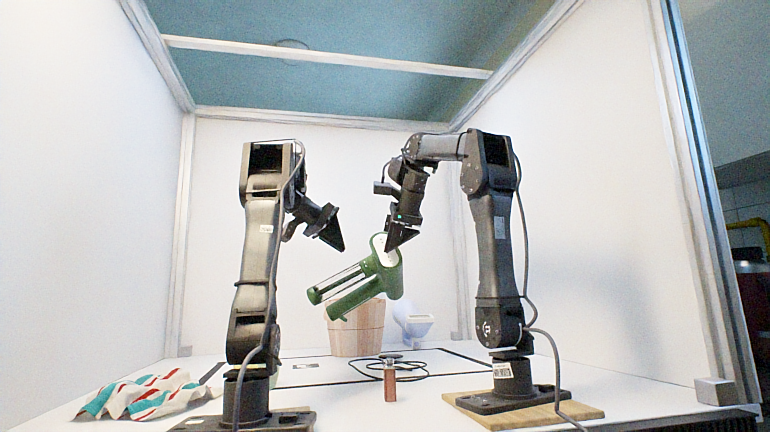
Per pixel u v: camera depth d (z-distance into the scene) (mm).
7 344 603
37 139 665
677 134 727
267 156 734
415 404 674
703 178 696
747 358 631
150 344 1215
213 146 1570
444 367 1012
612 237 911
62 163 738
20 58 621
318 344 1507
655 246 802
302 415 560
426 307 1633
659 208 795
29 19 640
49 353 708
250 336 555
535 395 617
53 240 714
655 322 800
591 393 709
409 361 1098
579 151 1021
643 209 831
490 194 682
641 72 841
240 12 2590
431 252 1687
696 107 721
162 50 1159
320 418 612
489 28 2824
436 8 2611
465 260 1672
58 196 727
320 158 1661
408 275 1643
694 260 684
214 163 1558
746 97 1008
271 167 736
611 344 909
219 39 2849
